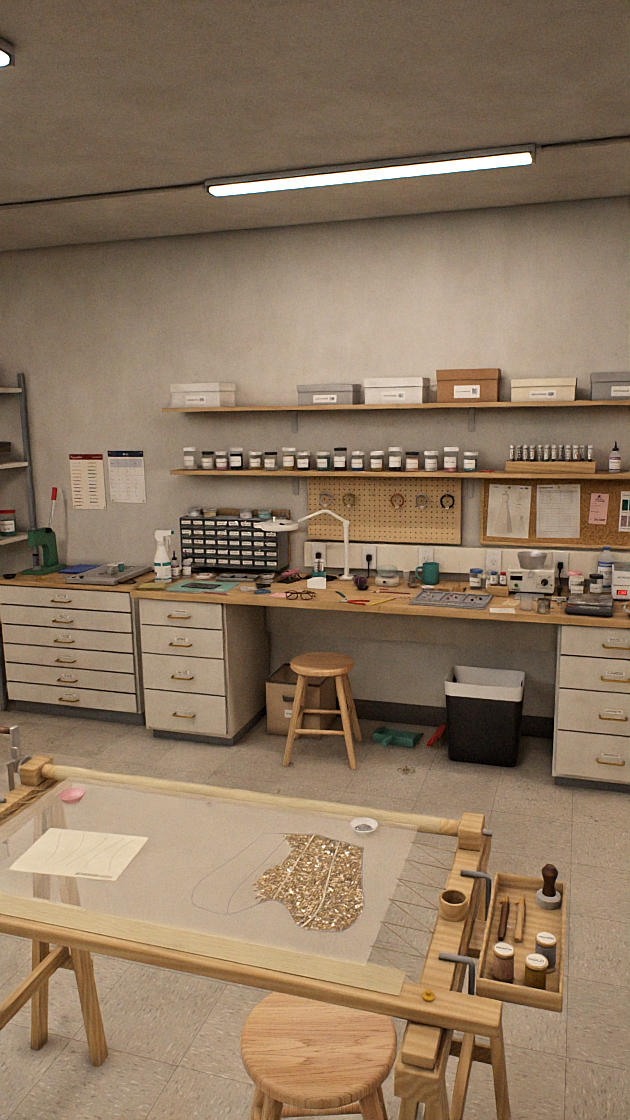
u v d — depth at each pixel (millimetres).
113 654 4115
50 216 3618
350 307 3878
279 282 3961
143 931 1304
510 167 2987
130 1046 2095
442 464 3883
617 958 2392
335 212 3639
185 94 2234
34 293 4381
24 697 4338
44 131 2511
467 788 3460
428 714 4135
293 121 2462
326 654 3854
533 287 3615
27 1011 2223
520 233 3590
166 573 3988
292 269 3929
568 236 3534
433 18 1818
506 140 2677
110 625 4088
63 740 4037
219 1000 2251
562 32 1898
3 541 4383
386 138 2635
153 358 4239
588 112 2430
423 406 3627
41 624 4216
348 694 3866
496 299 3671
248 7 1752
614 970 2342
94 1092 1956
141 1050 2081
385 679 4175
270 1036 1528
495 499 3822
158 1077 1996
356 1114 1882
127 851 1539
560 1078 1972
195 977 2344
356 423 3974
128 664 4098
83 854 1532
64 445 4499
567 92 2269
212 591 3794
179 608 3805
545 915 1408
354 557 4057
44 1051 2083
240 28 1849
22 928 1328
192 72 2088
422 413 3867
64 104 2291
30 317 4416
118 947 1274
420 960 2398
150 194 3275
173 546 4408
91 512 4526
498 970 1242
